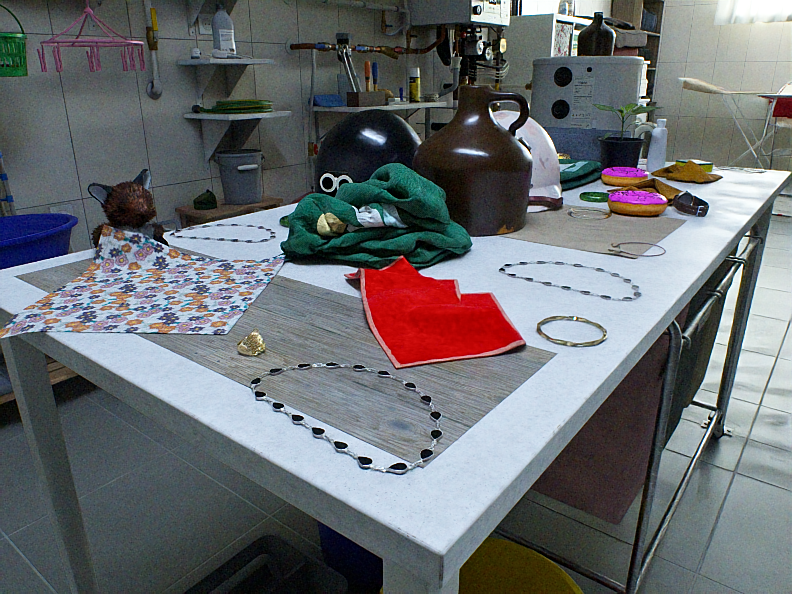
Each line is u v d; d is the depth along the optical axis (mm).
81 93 2225
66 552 892
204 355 541
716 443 1764
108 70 2286
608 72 3020
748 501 1519
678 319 1085
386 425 431
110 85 2304
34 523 1459
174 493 1569
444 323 571
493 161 896
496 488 364
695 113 6803
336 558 1257
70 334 589
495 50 3849
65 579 1294
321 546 1327
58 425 840
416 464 385
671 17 6677
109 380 527
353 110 2925
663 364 1065
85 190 2314
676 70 6799
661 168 1495
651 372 1017
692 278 739
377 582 1259
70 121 2215
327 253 835
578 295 684
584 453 1136
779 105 4578
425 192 769
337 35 3043
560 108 3116
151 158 2505
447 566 323
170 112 2528
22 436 1821
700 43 6573
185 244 907
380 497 357
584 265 792
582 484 1165
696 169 1421
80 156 2272
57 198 2237
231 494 1565
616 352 542
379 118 1118
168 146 2555
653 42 6663
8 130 2057
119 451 1747
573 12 4697
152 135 2486
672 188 1194
